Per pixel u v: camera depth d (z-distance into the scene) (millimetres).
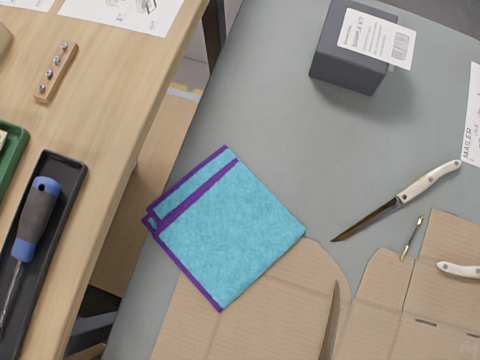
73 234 429
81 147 455
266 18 636
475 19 1549
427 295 516
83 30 499
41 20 507
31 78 482
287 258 534
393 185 560
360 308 514
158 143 1177
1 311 393
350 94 598
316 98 597
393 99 595
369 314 512
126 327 515
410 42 537
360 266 532
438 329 503
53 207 423
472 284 517
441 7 1563
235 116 591
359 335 505
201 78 1475
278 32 629
